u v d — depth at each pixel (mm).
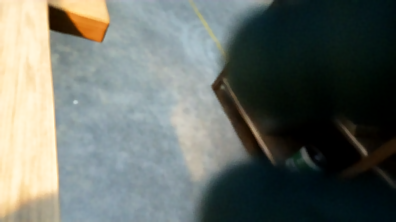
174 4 2627
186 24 2444
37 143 214
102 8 467
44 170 203
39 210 183
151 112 1403
